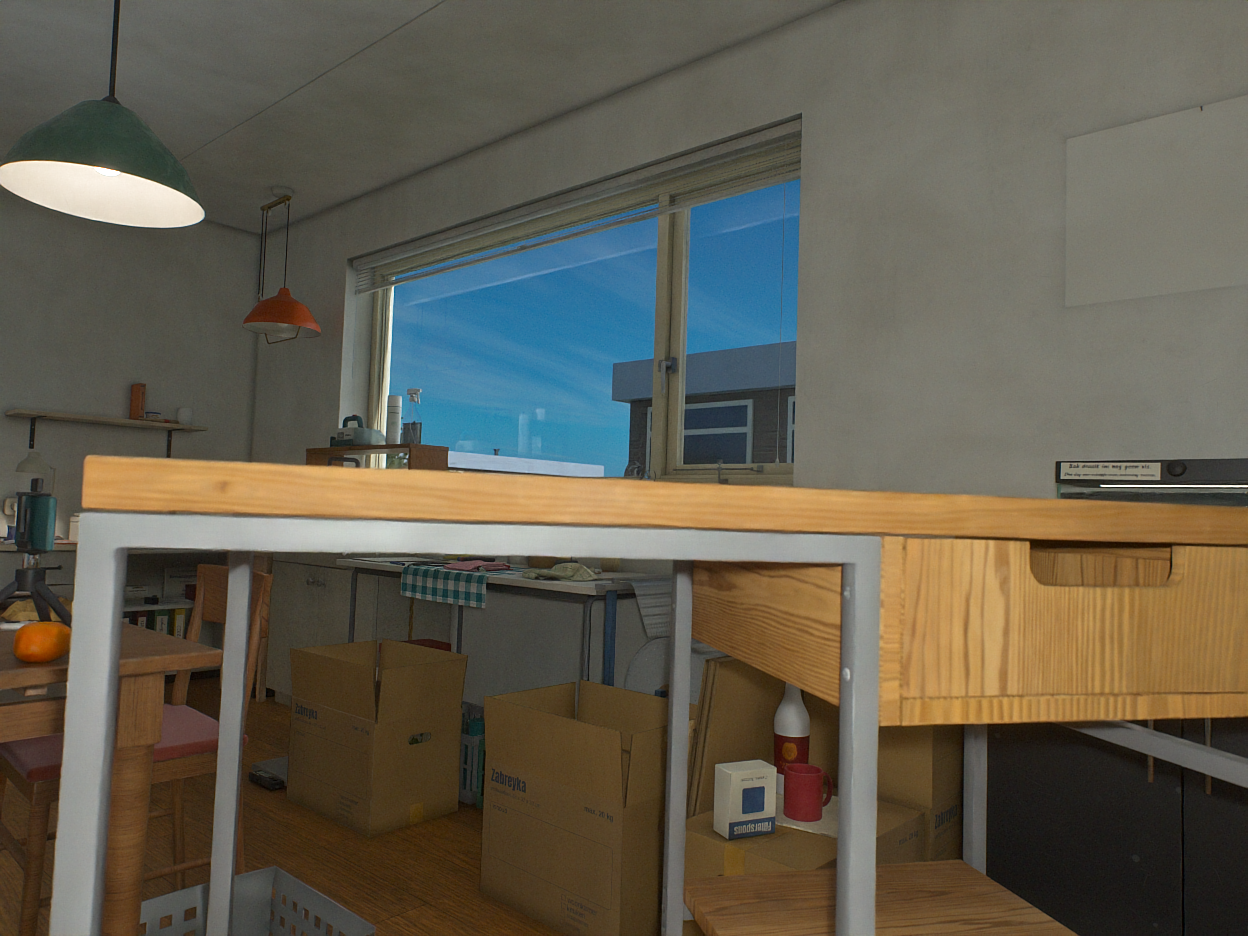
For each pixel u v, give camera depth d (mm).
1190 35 2115
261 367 5263
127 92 3539
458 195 4046
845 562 683
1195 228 2082
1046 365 2285
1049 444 2268
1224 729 1666
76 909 544
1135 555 957
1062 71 2305
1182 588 758
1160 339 2116
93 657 552
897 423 2548
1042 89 2335
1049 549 1085
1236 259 2024
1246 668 771
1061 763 1849
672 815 1130
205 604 2153
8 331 4371
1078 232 2253
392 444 3823
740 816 1693
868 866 677
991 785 1941
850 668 687
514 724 2104
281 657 4077
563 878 1975
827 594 779
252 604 1991
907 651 690
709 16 2861
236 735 1006
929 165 2532
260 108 3637
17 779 1688
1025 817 1890
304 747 2760
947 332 2465
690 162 3162
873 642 686
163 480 567
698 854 1708
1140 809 1749
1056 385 2265
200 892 1663
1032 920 1067
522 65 3213
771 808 1725
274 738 3522
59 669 1063
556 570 2726
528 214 3756
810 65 2821
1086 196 2246
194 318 5049
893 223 2595
